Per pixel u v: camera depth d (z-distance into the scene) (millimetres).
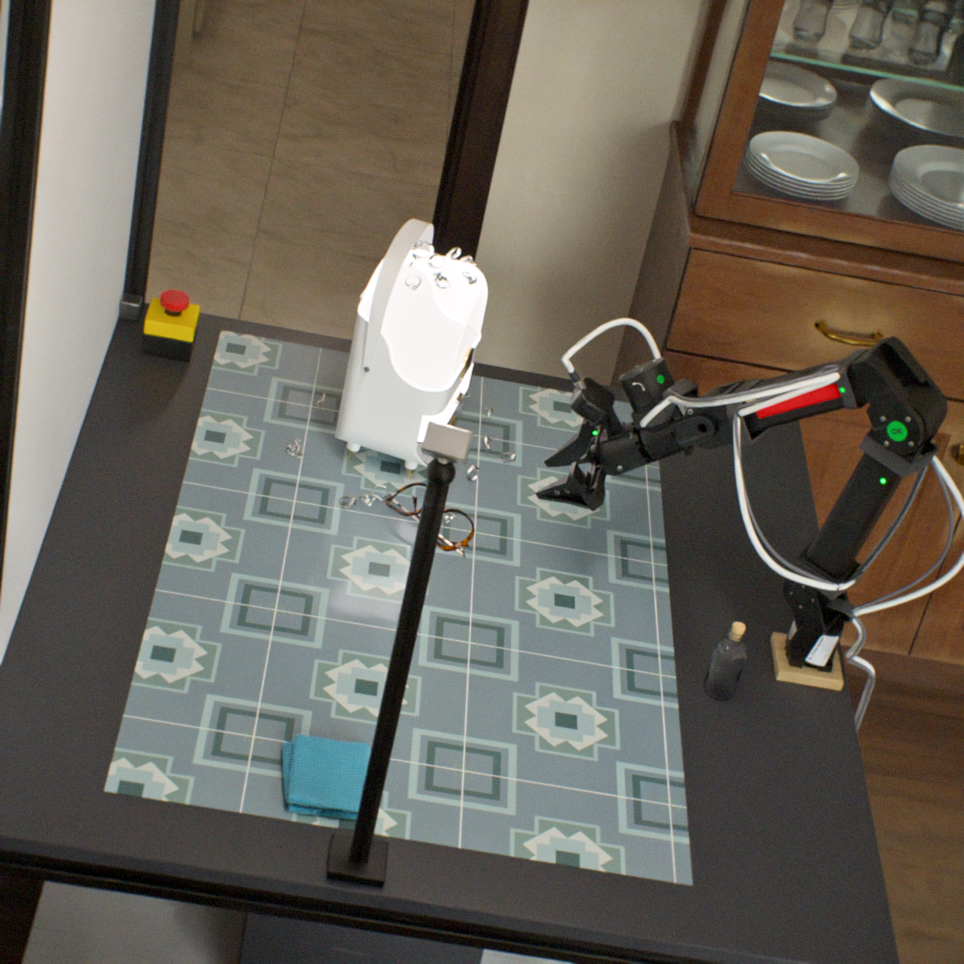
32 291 2207
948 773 3865
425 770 2464
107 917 2885
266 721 2481
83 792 2333
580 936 2314
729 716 2652
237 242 4982
